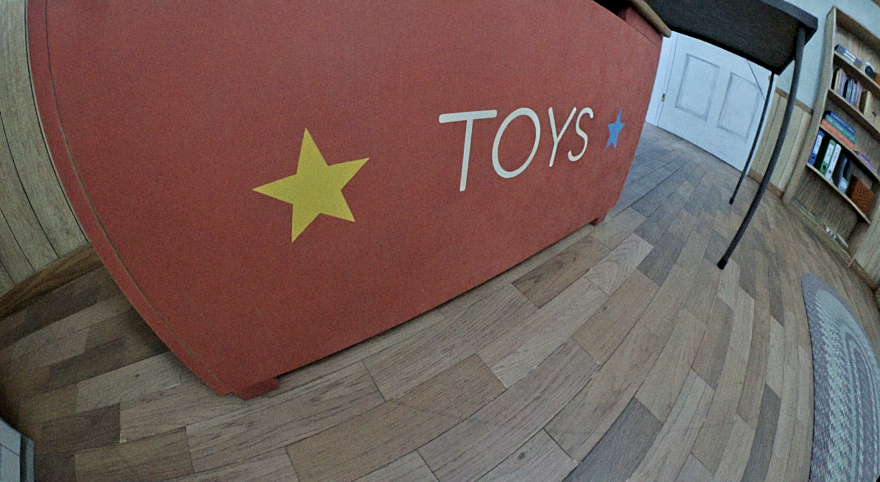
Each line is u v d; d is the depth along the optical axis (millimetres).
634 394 309
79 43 51
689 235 639
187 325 187
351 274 266
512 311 440
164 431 224
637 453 238
